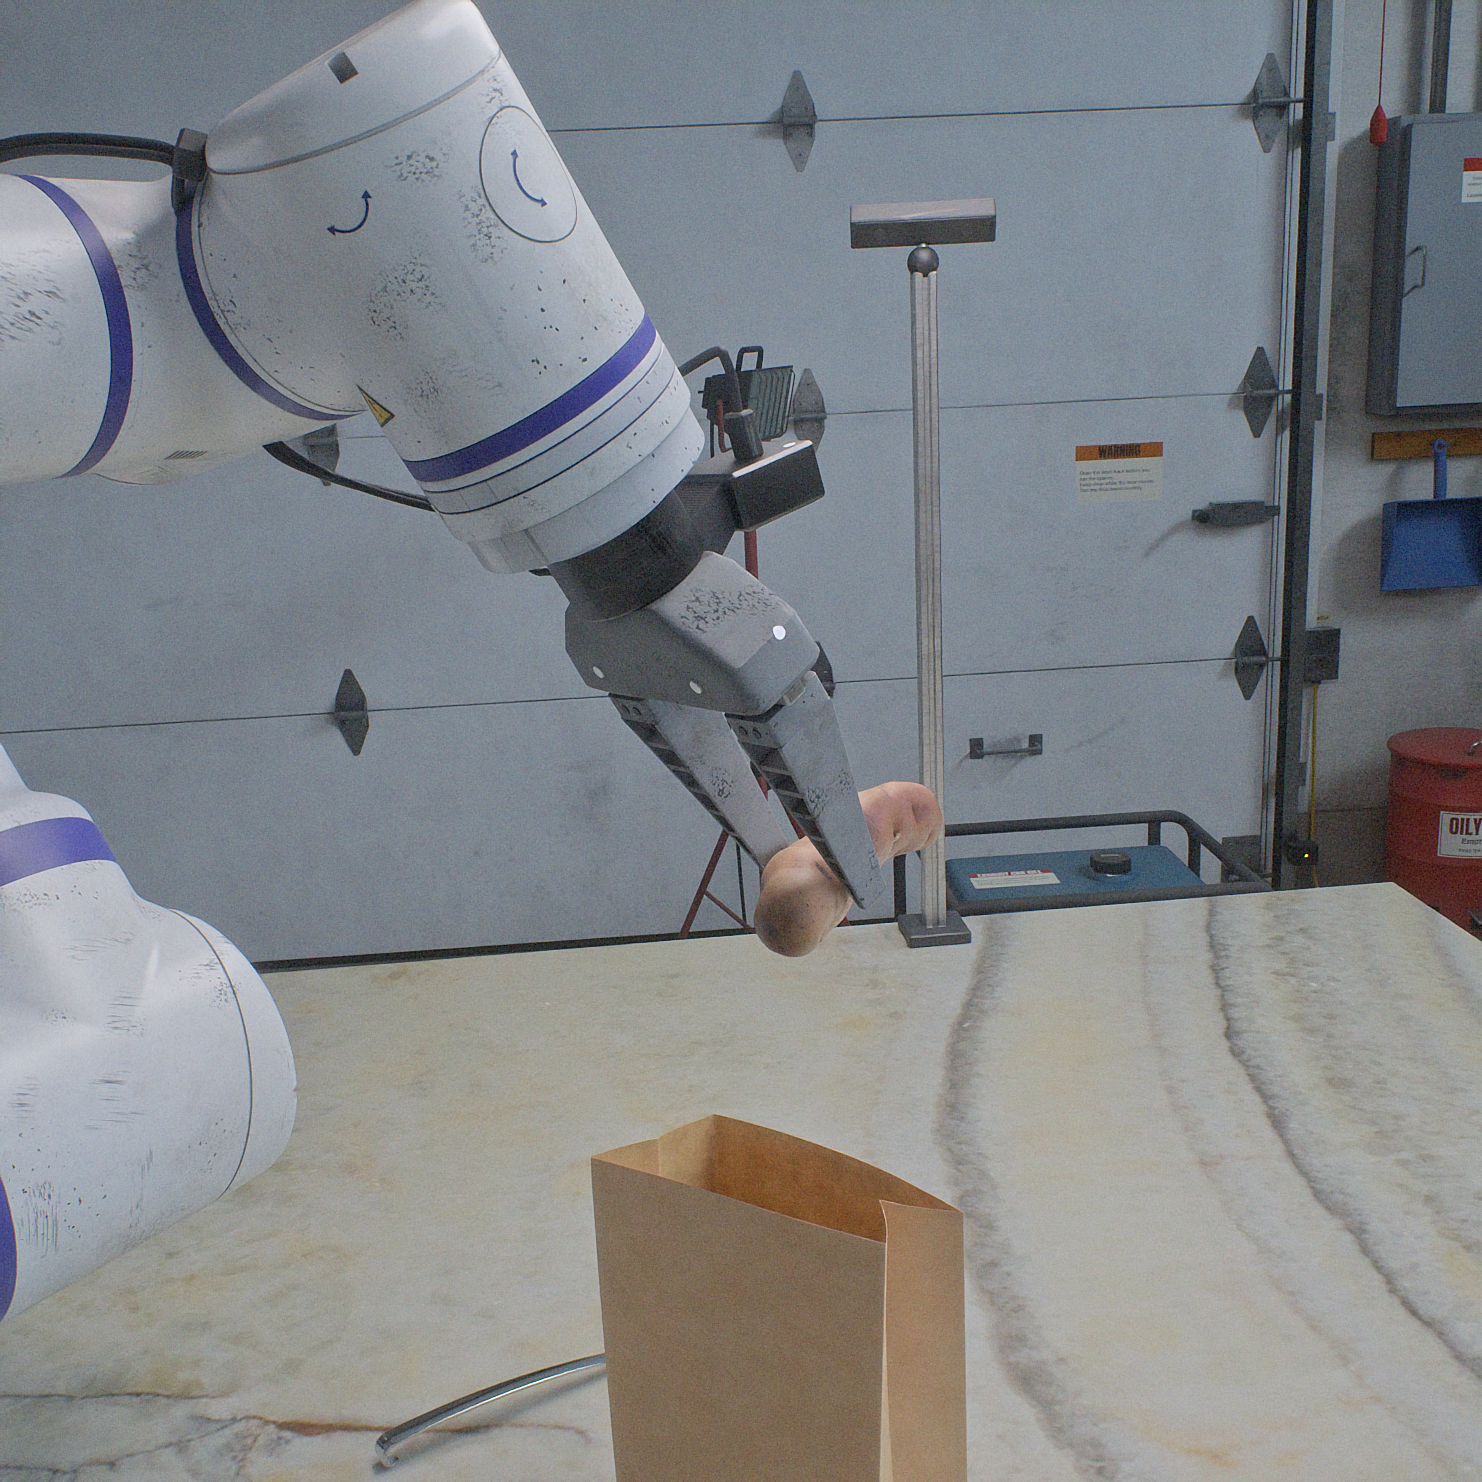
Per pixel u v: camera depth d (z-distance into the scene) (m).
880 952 1.525
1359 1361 0.912
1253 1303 0.968
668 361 0.562
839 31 3.367
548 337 0.518
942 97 3.415
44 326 0.501
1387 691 3.891
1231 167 3.496
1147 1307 0.969
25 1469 0.874
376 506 3.542
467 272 0.502
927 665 1.483
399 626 3.612
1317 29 3.385
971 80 3.411
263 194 0.494
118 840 3.687
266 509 3.526
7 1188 0.706
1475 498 3.689
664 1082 1.284
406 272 0.499
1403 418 3.726
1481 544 3.745
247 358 0.542
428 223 0.493
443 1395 0.919
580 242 0.525
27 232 0.503
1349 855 3.965
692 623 0.576
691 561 0.590
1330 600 3.823
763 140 3.410
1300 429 3.596
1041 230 3.499
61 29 3.257
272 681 3.622
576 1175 1.150
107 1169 0.747
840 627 3.688
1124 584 3.712
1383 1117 1.178
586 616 0.596
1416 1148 1.134
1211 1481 0.825
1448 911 3.665
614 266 0.543
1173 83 3.443
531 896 3.795
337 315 0.515
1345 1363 0.910
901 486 3.617
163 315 0.536
